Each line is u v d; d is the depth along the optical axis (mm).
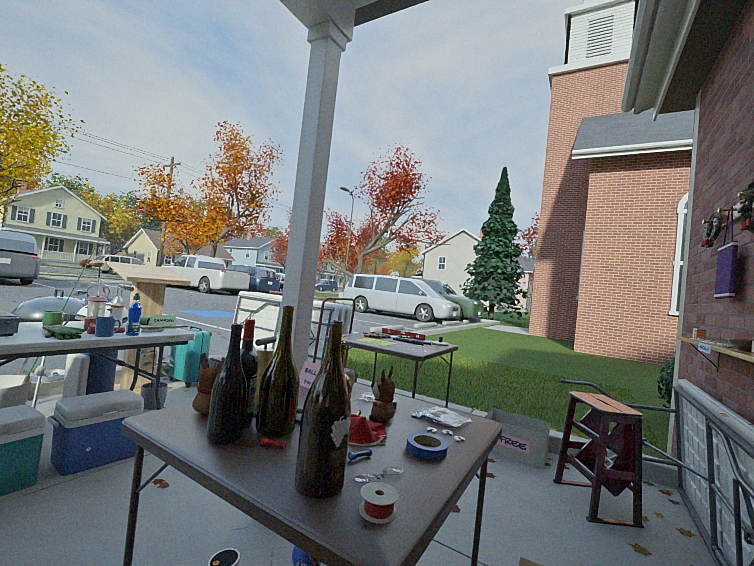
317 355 3554
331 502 694
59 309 2432
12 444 1618
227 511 1679
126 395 2108
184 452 822
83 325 2064
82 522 1503
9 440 1607
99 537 1432
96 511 1579
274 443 890
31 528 1436
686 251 2943
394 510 687
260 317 4069
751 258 1754
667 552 1706
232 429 882
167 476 1906
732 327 1903
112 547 1389
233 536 1522
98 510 1586
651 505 2123
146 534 1477
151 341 1987
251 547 1471
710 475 1673
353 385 1501
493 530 1745
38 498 1618
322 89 1662
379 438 997
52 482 1744
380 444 973
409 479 810
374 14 1833
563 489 2211
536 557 1586
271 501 677
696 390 1986
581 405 4234
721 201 2237
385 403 1143
